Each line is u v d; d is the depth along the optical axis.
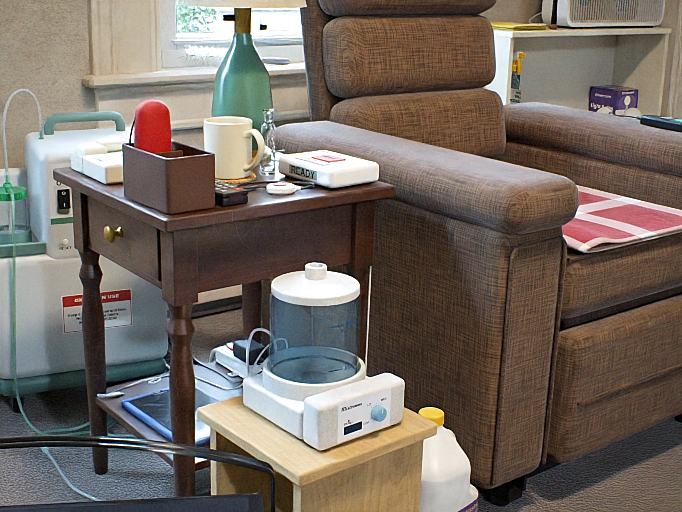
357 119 2.139
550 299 1.694
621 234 1.824
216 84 1.825
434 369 1.777
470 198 1.622
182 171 1.451
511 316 1.642
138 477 1.910
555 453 1.809
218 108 1.823
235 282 1.584
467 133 2.317
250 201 1.555
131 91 2.481
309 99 2.243
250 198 1.575
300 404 1.428
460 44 2.308
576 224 1.877
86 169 1.695
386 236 1.825
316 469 1.354
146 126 1.515
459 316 1.702
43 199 2.015
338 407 1.389
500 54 2.991
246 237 1.576
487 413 1.690
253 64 1.808
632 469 1.990
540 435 1.776
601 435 1.852
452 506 1.617
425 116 2.235
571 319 1.821
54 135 2.166
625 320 1.832
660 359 1.914
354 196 1.645
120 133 2.209
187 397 1.568
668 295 2.004
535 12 3.339
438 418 1.629
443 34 2.274
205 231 1.526
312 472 1.349
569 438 1.795
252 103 1.809
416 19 2.238
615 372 1.828
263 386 1.485
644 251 1.845
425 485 1.589
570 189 1.625
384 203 1.820
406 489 1.510
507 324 1.631
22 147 2.372
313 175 1.662
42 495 1.834
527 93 3.366
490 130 2.362
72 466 1.943
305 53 2.227
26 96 2.346
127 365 2.196
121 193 1.586
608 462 2.016
